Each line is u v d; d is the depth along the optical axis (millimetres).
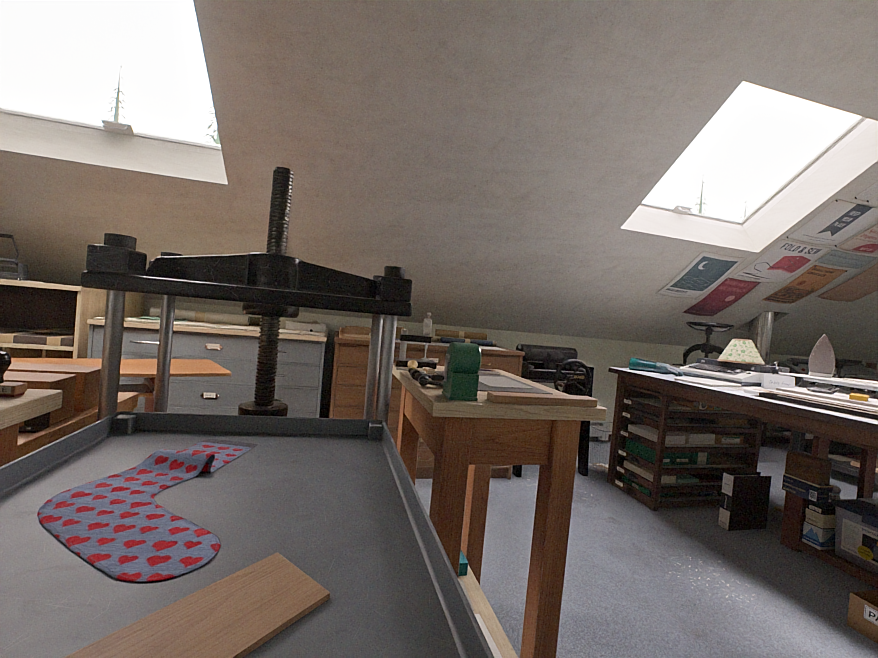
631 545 2138
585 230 2826
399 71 1877
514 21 1736
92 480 510
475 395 944
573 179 2457
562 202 2603
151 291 871
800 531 2214
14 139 2108
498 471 2932
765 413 2003
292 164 2245
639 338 4174
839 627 1640
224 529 429
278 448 690
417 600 349
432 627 320
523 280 3250
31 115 2207
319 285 1113
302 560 390
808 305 3852
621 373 2899
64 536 388
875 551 1943
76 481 503
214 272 1048
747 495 2425
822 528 2131
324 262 2924
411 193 2469
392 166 2302
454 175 2380
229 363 2445
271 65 1817
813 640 1552
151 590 331
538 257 3032
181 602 303
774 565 2062
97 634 284
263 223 2583
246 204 2449
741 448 2746
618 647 1426
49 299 2867
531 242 2893
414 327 3655
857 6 1774
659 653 1416
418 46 1794
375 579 372
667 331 4091
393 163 2286
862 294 3721
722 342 4375
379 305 991
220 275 1051
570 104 2062
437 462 971
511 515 2368
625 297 3540
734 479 2395
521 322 3769
